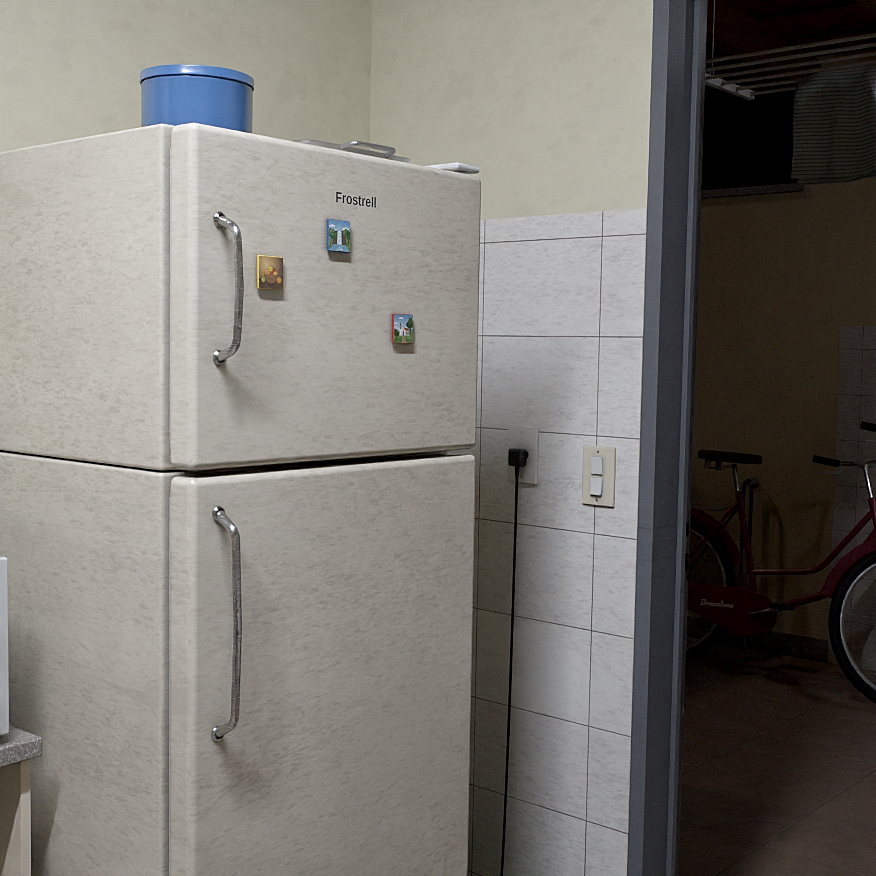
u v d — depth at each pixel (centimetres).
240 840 169.5
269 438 168.9
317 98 271.1
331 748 182.0
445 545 199.3
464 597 203.9
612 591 246.0
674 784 250.1
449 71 267.8
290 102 265.2
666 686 247.5
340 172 176.1
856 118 372.2
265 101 259.8
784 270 551.0
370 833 189.8
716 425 576.6
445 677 201.4
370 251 181.8
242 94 174.7
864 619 533.8
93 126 228.6
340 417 179.2
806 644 550.8
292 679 175.1
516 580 261.8
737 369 568.2
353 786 186.2
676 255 239.9
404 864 196.4
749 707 474.5
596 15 242.6
